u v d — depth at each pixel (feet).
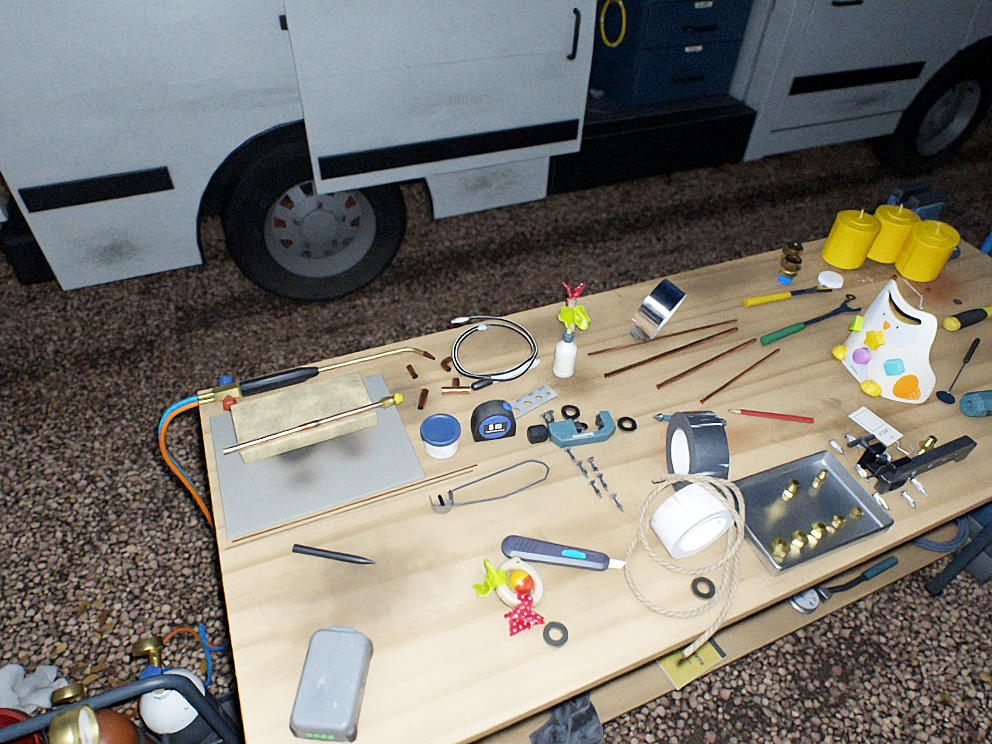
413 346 4.013
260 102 6.600
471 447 3.450
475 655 2.656
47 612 5.570
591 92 9.539
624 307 4.368
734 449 3.500
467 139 7.397
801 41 8.847
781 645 5.559
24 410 7.217
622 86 9.232
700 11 8.645
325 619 2.743
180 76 6.153
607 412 3.577
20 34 5.481
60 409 7.248
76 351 7.919
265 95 6.574
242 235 7.571
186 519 6.254
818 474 3.272
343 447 3.399
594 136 8.592
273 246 7.977
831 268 4.801
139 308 8.548
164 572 5.880
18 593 5.658
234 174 7.377
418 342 4.041
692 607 2.838
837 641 5.615
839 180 11.943
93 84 5.908
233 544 2.984
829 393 3.838
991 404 3.642
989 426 3.686
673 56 8.951
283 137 7.315
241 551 2.959
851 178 12.069
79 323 8.286
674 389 3.818
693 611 2.795
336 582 2.862
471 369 3.882
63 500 6.357
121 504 6.361
